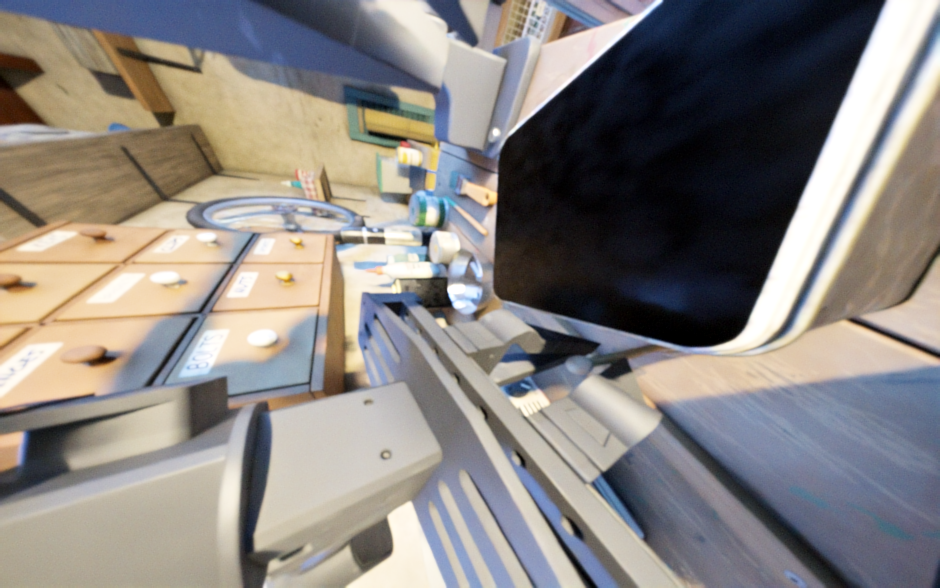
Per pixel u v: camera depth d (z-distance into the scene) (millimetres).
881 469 101
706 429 155
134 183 812
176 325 307
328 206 968
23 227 527
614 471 223
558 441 54
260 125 1313
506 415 58
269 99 1244
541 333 107
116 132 776
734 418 142
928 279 88
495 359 93
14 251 360
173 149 1017
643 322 59
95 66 914
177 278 352
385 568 275
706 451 156
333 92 1290
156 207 879
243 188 1215
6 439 193
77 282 334
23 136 655
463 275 468
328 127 1403
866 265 52
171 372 264
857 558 110
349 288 697
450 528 52
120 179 765
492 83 277
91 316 296
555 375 280
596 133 64
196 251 445
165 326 303
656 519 193
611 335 208
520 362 120
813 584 114
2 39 916
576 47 204
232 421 54
